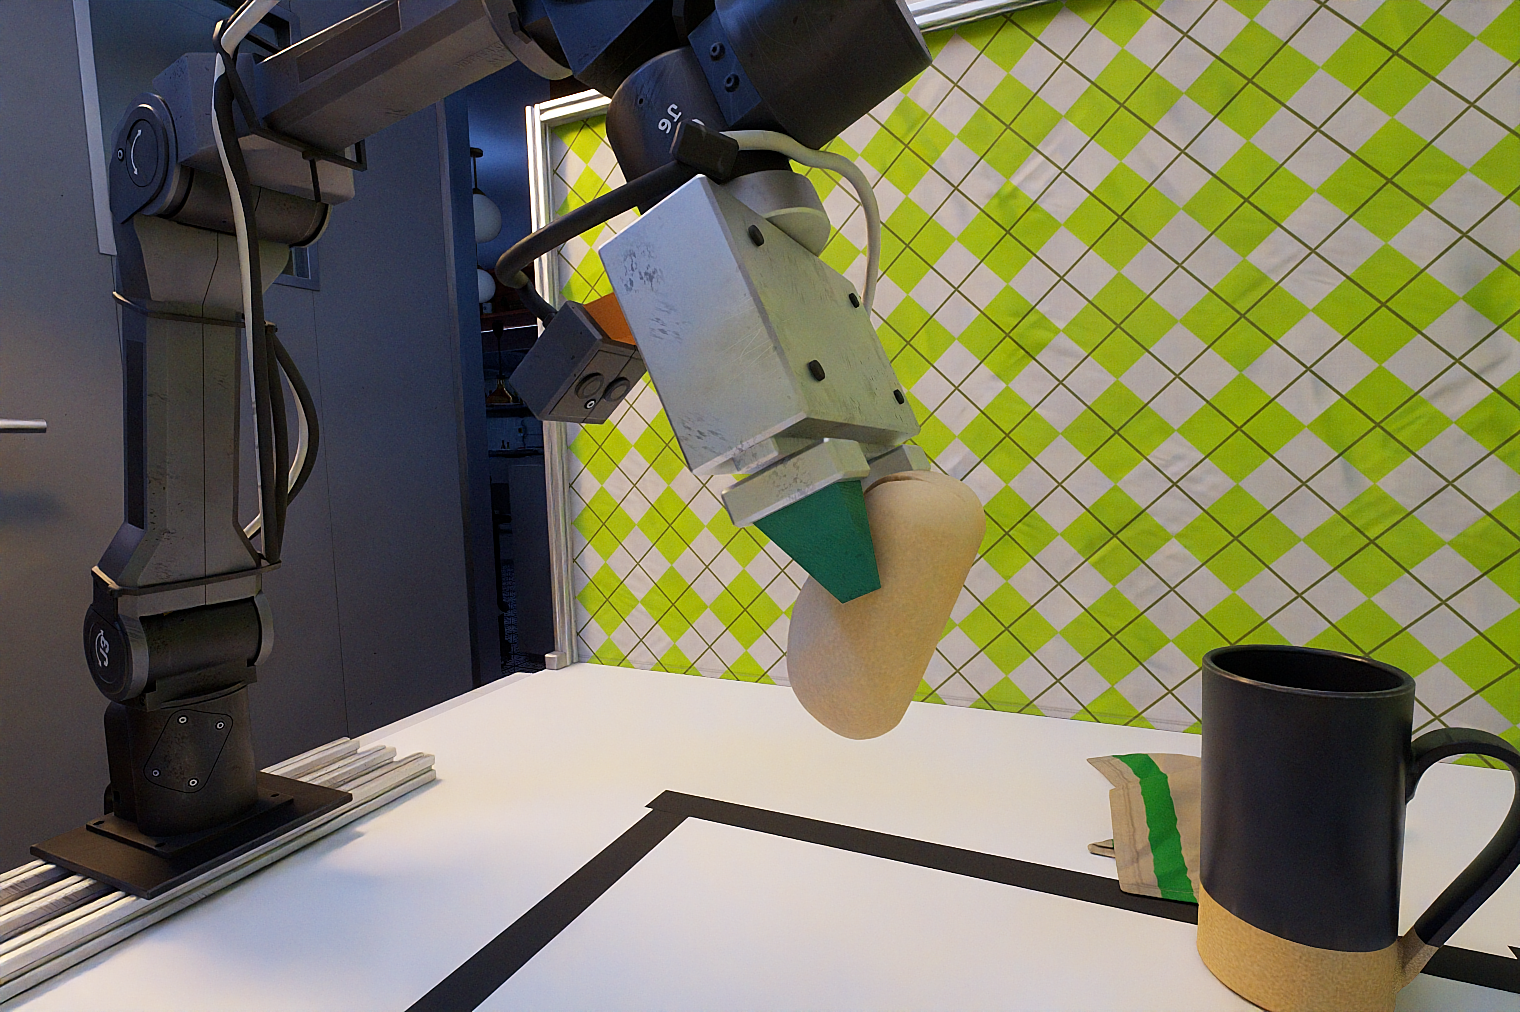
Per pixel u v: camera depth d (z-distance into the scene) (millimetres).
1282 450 617
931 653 265
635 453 875
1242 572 637
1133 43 633
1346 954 328
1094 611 687
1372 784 320
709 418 205
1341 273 590
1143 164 638
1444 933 329
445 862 490
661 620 882
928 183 712
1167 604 662
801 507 213
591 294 879
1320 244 594
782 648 821
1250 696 338
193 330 443
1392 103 568
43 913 421
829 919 420
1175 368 643
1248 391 623
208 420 460
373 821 547
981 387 710
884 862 475
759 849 495
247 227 393
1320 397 603
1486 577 571
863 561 220
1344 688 372
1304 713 323
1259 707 335
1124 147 643
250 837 476
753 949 397
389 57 325
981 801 551
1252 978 347
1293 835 330
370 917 434
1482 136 549
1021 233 683
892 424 274
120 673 448
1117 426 665
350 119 366
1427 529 583
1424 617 589
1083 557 687
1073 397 678
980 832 508
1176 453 648
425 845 512
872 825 521
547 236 244
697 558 854
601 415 318
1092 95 649
